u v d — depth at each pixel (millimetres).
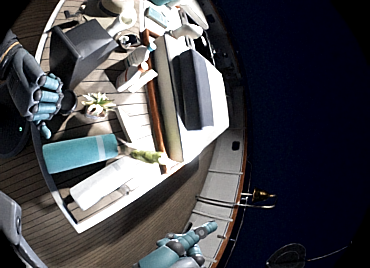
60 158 188
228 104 3438
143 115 526
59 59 117
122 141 435
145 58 381
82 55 137
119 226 866
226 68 2301
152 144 570
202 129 543
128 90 454
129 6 282
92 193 252
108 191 301
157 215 1325
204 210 2029
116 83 393
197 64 523
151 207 1259
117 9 259
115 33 305
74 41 111
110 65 369
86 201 231
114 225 825
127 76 342
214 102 1007
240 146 2766
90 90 316
